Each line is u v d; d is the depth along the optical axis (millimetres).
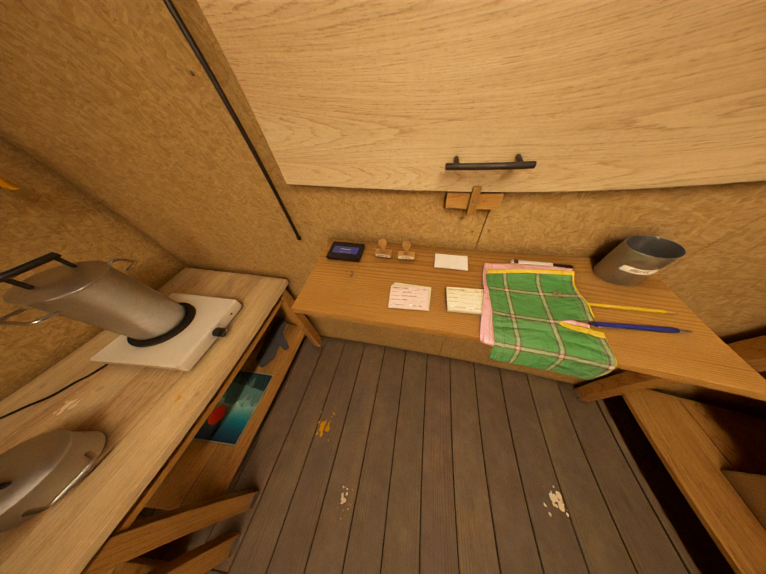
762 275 569
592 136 385
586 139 389
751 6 305
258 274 1002
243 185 634
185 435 679
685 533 952
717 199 465
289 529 966
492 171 444
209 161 600
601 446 1073
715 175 411
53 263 762
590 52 327
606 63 332
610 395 1047
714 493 852
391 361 1335
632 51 325
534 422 1121
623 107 359
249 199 669
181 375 726
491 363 1252
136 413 673
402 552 910
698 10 306
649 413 967
